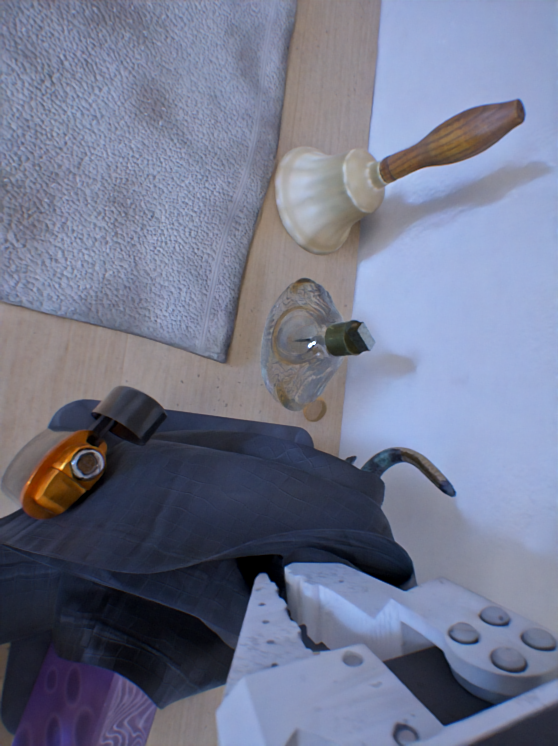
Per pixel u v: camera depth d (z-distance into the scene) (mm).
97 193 260
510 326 303
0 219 228
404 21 418
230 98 318
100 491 205
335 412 387
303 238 358
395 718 82
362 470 222
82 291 252
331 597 140
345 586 142
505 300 308
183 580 170
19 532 197
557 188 295
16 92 235
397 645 113
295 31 366
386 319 379
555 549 264
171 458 210
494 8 351
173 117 291
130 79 274
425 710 83
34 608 223
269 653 112
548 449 275
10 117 233
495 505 292
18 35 236
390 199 396
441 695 92
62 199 247
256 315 335
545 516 270
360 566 176
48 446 210
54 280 243
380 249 395
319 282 378
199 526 189
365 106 421
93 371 260
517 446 288
